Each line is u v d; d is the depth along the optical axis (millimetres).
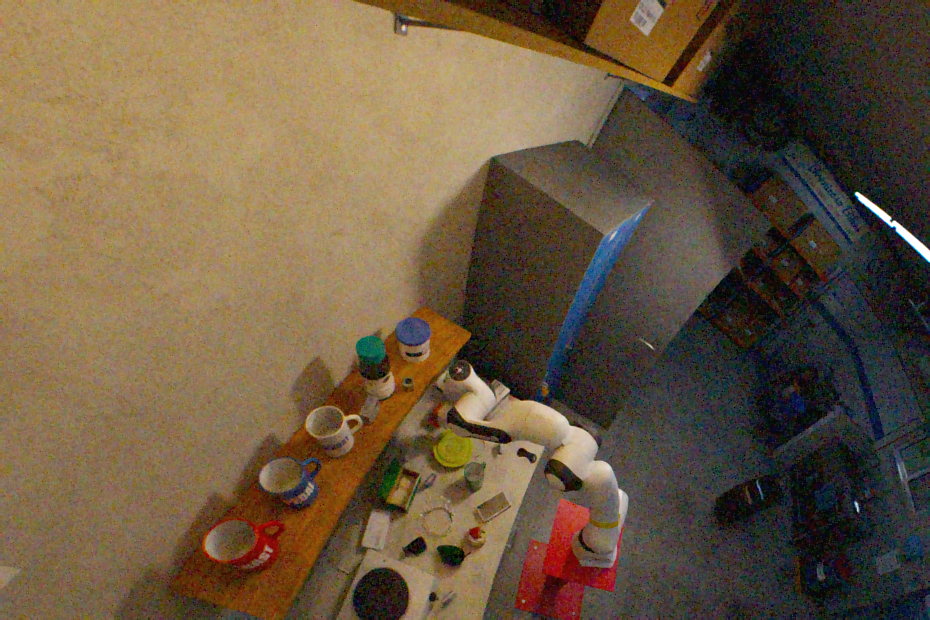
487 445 1053
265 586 225
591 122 812
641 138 973
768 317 4943
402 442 767
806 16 625
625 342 1890
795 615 3501
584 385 2152
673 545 2668
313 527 315
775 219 3285
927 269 2522
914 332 4282
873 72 643
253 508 230
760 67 1406
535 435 725
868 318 4896
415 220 402
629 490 2528
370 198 268
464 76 274
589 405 2314
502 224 665
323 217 208
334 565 501
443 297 690
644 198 1036
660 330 1838
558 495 2035
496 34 129
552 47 192
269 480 243
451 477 900
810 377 5964
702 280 1592
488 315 910
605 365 2024
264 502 247
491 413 1054
